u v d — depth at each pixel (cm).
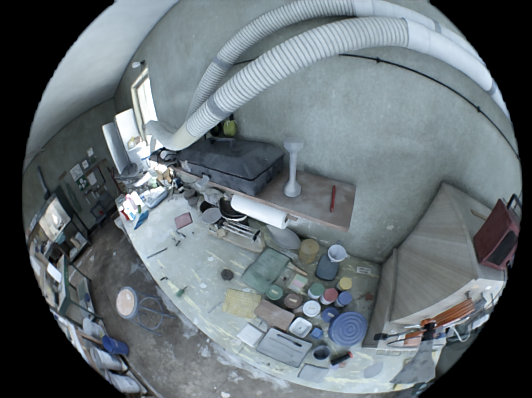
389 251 66.4
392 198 51.9
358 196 60.9
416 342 19.6
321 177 63.3
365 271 73.5
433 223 35.9
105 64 44.7
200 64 56.8
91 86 59.0
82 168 153.0
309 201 51.7
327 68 37.8
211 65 41.1
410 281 37.1
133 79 94.6
